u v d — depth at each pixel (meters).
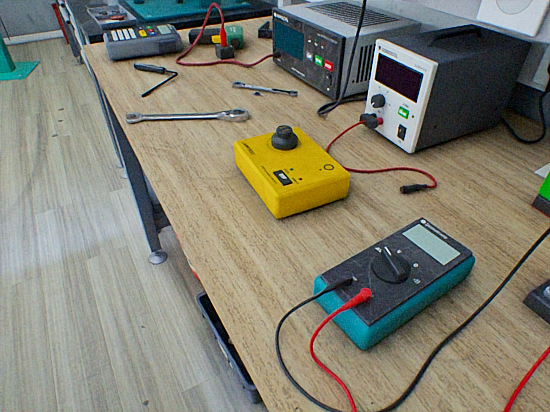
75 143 2.437
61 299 1.522
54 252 1.717
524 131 0.729
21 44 3.955
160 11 1.369
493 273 0.465
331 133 0.724
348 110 0.796
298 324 0.413
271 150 0.588
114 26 1.248
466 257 0.427
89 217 1.898
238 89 0.877
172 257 1.696
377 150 0.678
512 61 0.637
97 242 1.766
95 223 1.864
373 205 0.564
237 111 0.775
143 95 0.847
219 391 1.246
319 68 0.824
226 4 1.441
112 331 1.414
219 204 0.566
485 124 0.711
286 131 0.581
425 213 0.550
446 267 0.415
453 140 0.704
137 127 0.744
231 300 0.437
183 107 0.809
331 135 0.718
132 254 1.709
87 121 2.662
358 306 0.377
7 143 2.441
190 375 1.287
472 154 0.668
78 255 1.704
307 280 0.459
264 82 0.907
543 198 0.540
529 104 0.779
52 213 1.921
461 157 0.661
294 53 0.888
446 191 0.588
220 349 1.360
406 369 0.373
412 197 0.578
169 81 0.915
